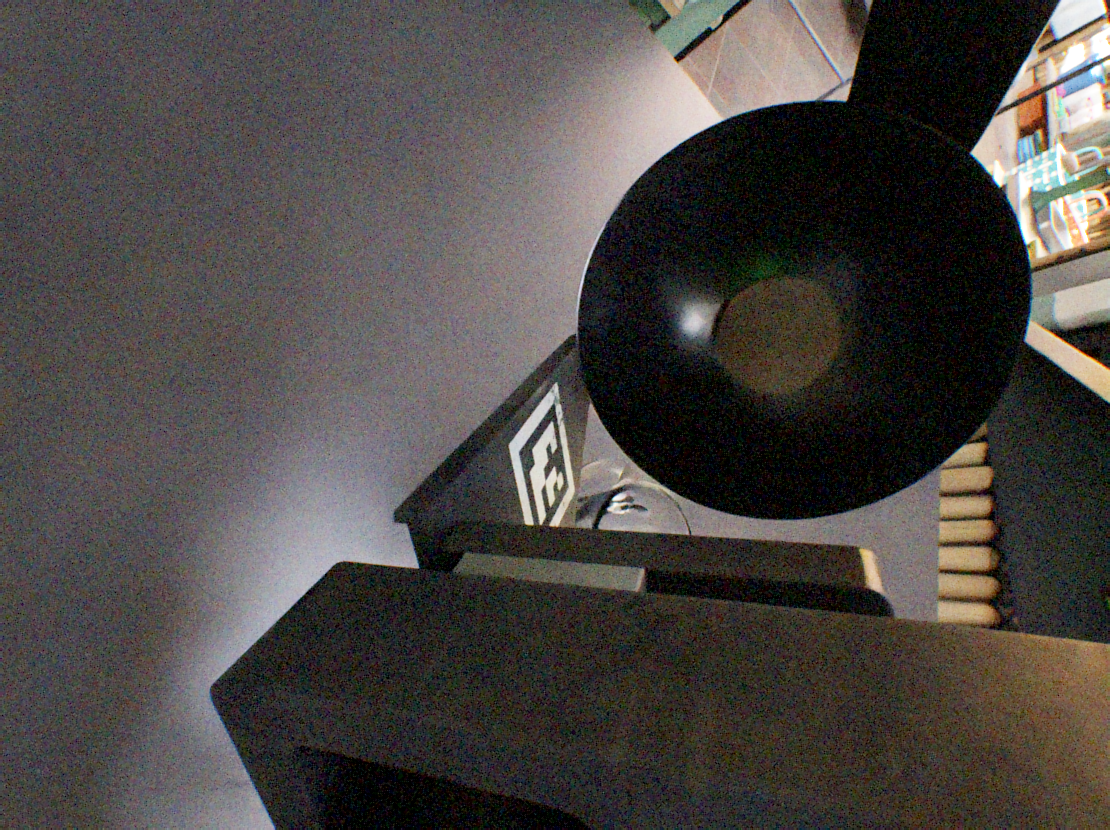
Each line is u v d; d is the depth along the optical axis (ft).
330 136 1.056
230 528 0.859
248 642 0.849
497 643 0.174
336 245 1.029
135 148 0.866
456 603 0.194
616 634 0.170
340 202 1.046
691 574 0.208
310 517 0.929
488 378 1.178
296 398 0.946
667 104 1.720
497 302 1.223
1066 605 0.272
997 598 3.638
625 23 1.658
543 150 1.377
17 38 0.809
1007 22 0.244
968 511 3.975
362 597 0.204
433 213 1.162
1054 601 0.283
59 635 0.731
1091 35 17.164
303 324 0.972
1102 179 5.324
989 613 3.632
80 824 0.718
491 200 1.257
